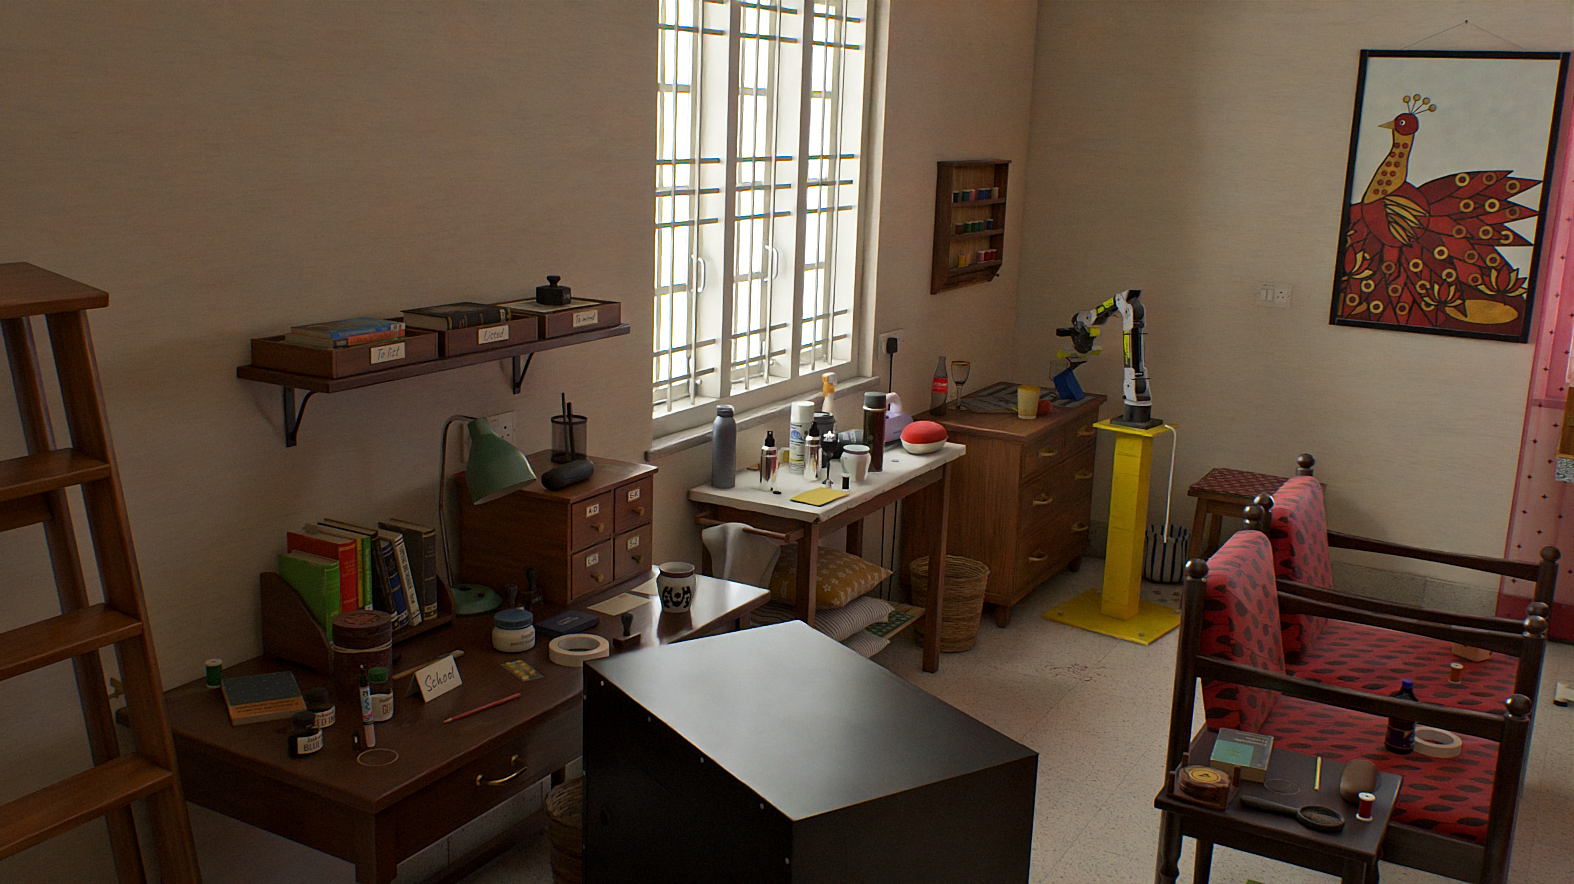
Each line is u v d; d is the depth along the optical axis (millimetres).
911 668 4840
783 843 2086
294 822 2397
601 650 2791
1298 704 3532
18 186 2249
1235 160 5569
